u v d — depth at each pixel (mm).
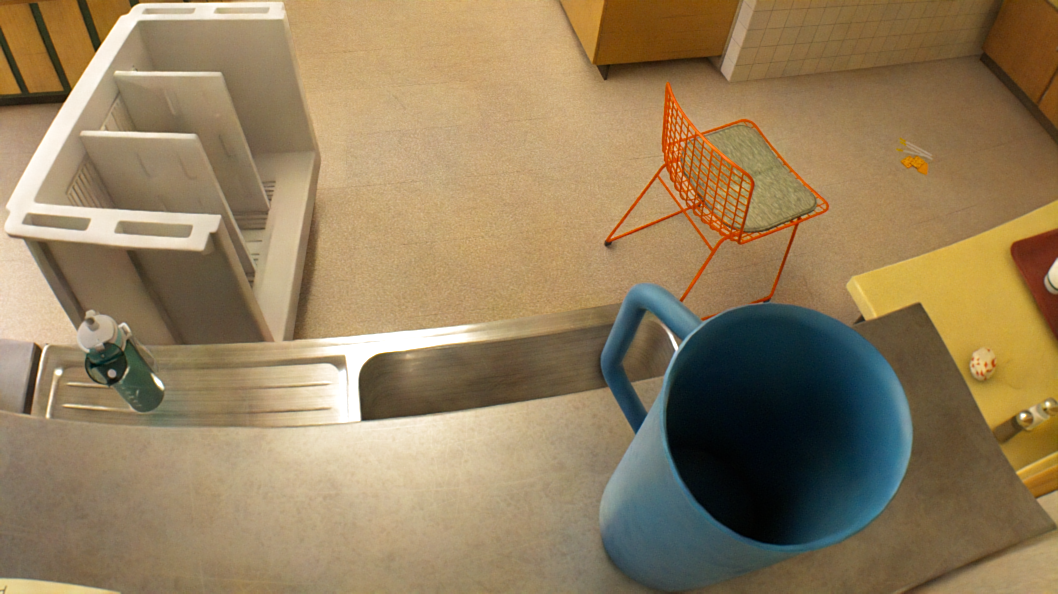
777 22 2893
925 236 2265
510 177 2557
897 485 220
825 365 313
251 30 1861
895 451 243
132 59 1779
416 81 3037
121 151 1481
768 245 2276
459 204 2437
